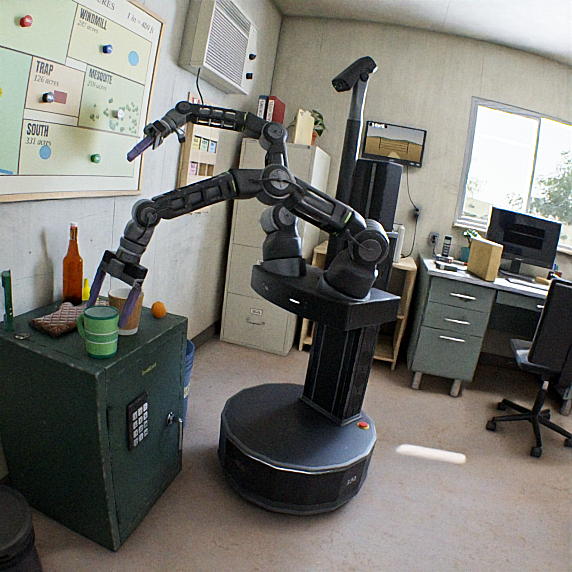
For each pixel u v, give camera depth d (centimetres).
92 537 102.4
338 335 148.5
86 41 105.7
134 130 145.7
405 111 274.7
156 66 145.9
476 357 228.0
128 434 103.2
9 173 92.9
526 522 132.2
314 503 127.2
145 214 90.1
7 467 107.1
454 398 237.7
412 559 115.6
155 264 187.9
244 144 244.9
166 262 198.2
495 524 132.1
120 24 118.0
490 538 124.7
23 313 109.5
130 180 151.6
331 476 125.6
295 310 122.5
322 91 285.0
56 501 102.7
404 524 132.3
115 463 98.6
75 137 115.4
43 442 97.2
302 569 109.1
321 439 139.1
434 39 256.9
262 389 168.6
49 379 90.6
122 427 100.4
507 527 130.1
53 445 96.2
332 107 286.1
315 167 243.8
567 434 187.0
